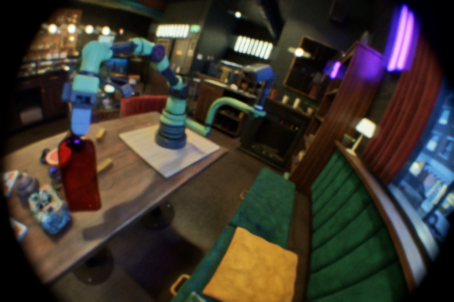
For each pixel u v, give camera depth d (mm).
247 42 4953
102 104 1570
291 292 437
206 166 700
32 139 944
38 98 1086
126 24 4599
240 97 3040
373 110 833
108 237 280
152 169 554
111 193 389
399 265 172
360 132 958
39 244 138
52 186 279
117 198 385
